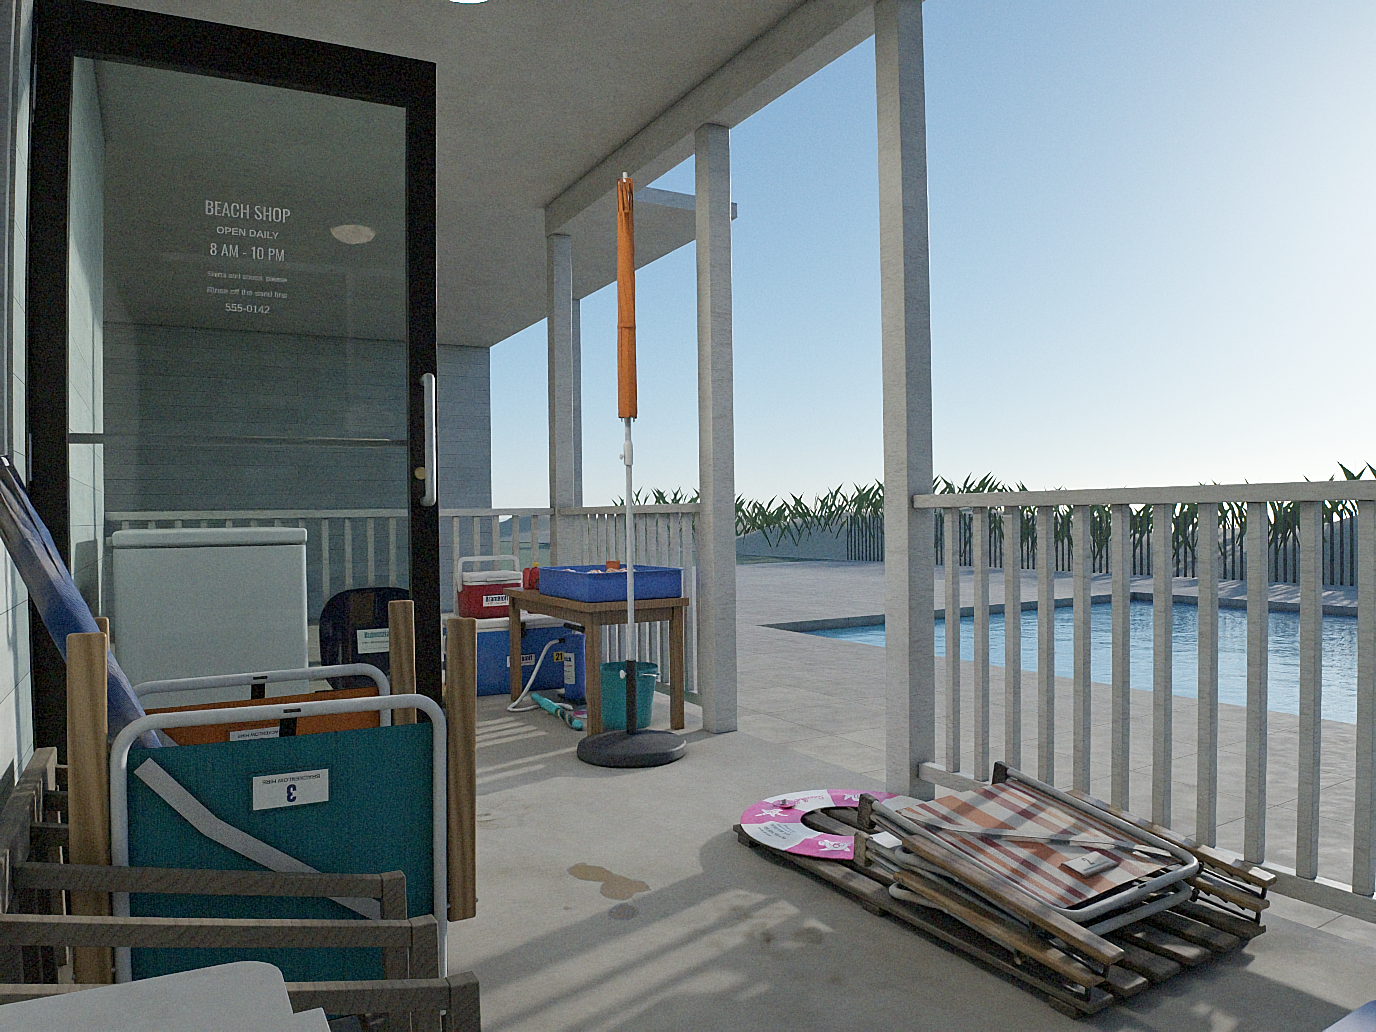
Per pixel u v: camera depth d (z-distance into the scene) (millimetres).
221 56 2099
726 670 3919
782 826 2555
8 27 1701
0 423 1707
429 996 1065
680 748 3488
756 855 2485
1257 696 1980
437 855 1530
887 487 2955
